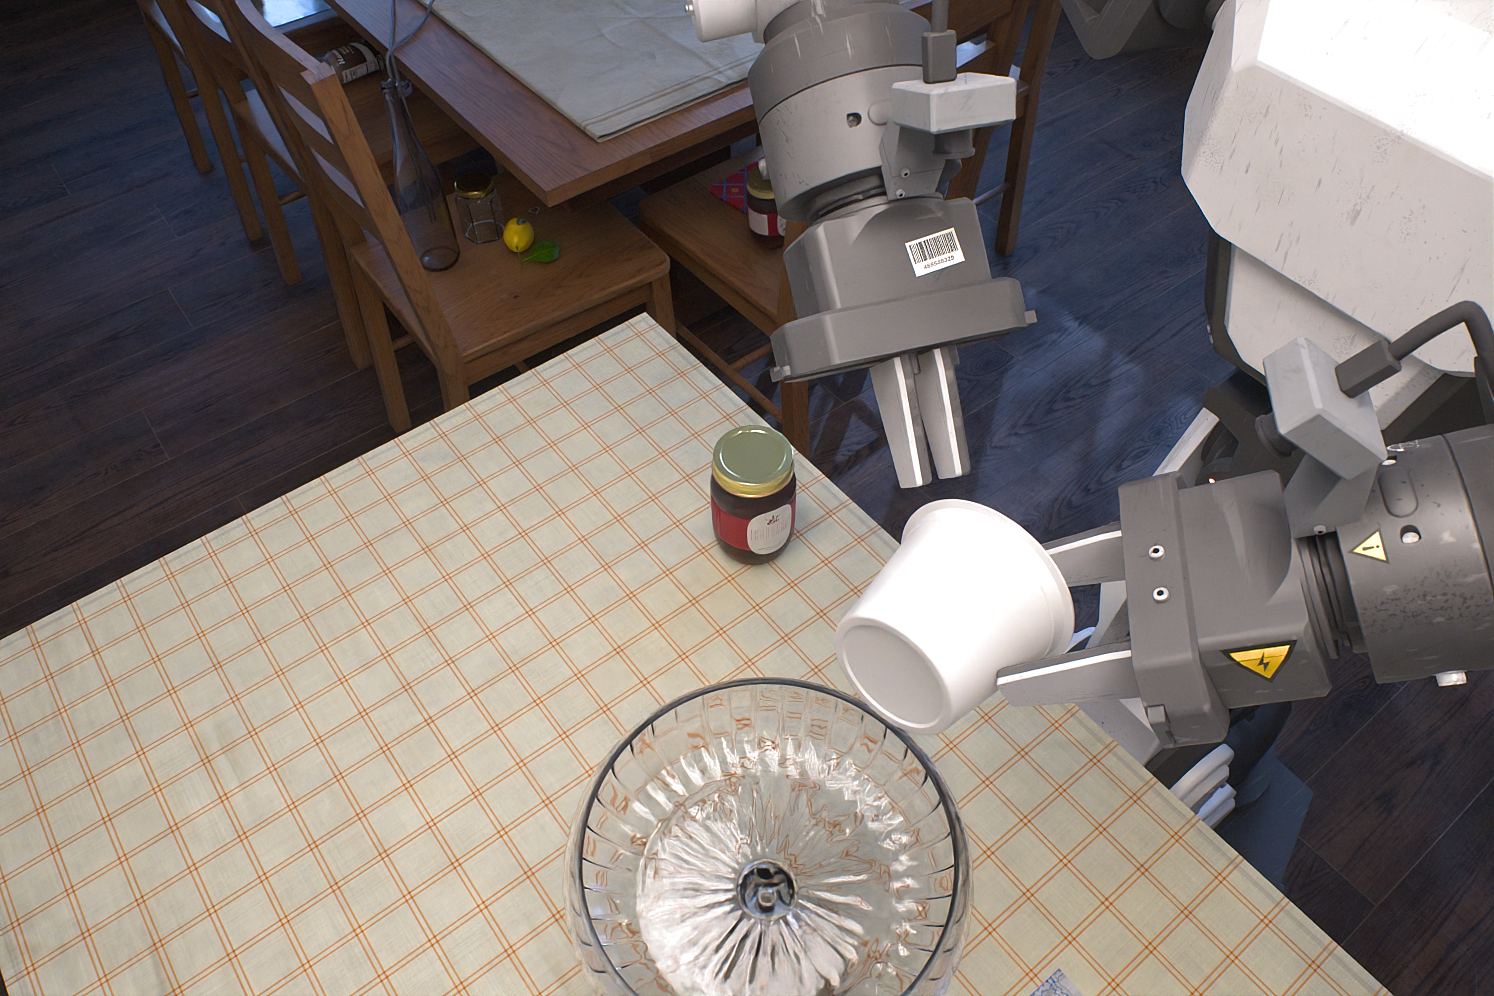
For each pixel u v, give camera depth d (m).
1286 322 0.645
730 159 2.019
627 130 1.532
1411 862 1.610
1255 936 0.810
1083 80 3.042
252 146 2.252
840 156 0.460
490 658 0.975
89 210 2.718
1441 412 0.606
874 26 0.456
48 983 0.800
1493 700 1.781
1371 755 1.722
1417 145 0.500
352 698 0.951
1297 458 0.745
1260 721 1.393
